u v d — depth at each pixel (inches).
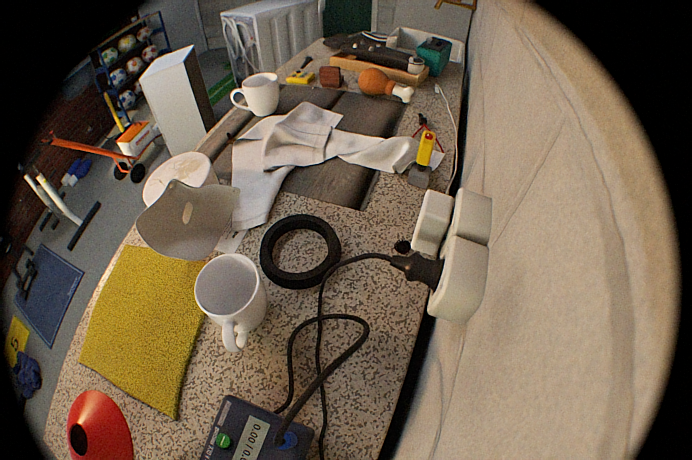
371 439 14.90
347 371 16.58
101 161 82.20
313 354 17.02
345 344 17.26
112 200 71.70
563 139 5.42
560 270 5.02
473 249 10.92
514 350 6.28
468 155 22.59
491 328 8.38
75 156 81.09
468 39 47.36
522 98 9.05
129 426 14.63
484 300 9.92
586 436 2.68
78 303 56.89
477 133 19.76
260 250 19.11
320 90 29.29
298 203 21.76
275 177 22.08
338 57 31.06
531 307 6.04
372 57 29.92
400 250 19.39
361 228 20.70
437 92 29.59
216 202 20.07
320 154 23.52
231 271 16.68
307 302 18.39
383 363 16.74
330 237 19.45
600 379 2.87
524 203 7.94
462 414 8.15
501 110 12.67
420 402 14.61
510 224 8.99
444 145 24.93
